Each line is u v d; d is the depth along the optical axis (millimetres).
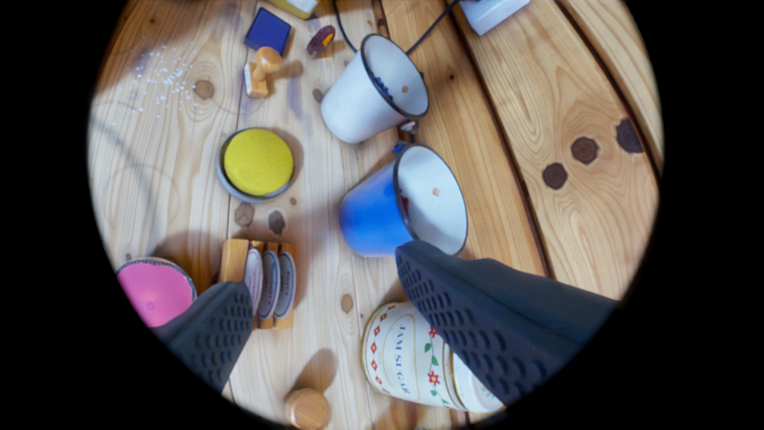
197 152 205
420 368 180
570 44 273
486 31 360
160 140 187
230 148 208
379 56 329
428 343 187
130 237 148
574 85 264
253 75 255
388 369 201
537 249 269
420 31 468
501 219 299
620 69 229
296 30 358
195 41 241
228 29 276
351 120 297
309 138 296
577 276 227
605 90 239
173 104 205
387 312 247
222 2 284
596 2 253
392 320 230
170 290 134
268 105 275
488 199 316
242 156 211
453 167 363
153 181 173
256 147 223
